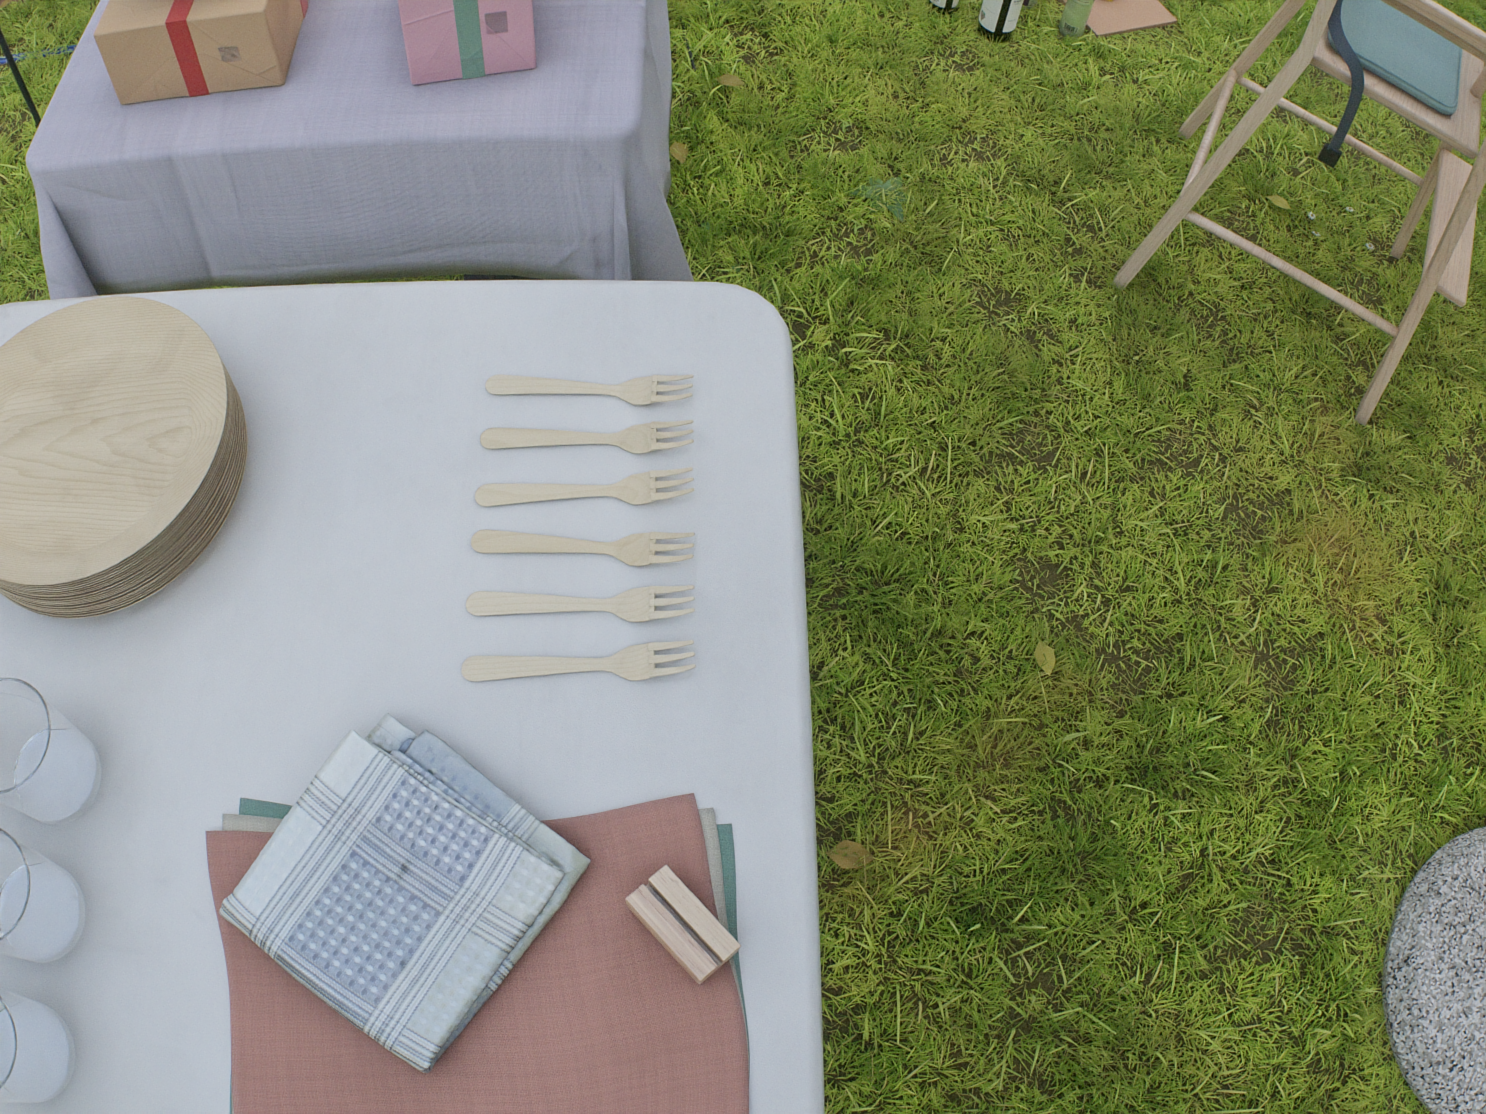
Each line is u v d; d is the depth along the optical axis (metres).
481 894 0.739
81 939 0.721
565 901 0.758
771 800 0.796
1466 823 1.572
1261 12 2.340
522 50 1.051
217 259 1.152
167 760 0.781
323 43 1.089
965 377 1.851
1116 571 1.707
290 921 0.714
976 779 1.564
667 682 0.828
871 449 1.780
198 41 0.990
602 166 1.077
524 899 0.740
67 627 0.817
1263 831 1.550
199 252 1.142
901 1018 1.431
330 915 0.721
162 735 0.788
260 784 0.779
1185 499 1.775
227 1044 0.702
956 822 1.534
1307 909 1.504
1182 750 1.587
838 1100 1.381
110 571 0.762
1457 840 1.531
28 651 0.807
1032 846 1.530
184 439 0.823
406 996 0.704
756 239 1.918
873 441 1.775
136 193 1.062
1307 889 1.524
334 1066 0.701
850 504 1.737
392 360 0.928
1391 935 1.480
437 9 0.983
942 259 1.941
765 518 0.885
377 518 0.869
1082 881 1.522
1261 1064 1.409
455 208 1.114
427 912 0.733
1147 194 2.046
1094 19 2.266
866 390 1.826
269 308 0.946
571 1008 0.728
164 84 1.031
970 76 2.164
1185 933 1.494
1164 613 1.683
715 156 2.011
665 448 0.896
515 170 1.078
